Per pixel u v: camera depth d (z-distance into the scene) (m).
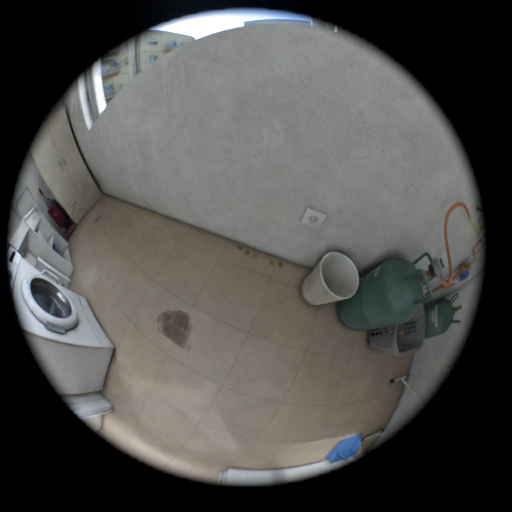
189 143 0.410
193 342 0.541
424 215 0.180
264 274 0.761
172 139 0.406
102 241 0.856
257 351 0.533
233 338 0.568
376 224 0.353
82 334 0.240
